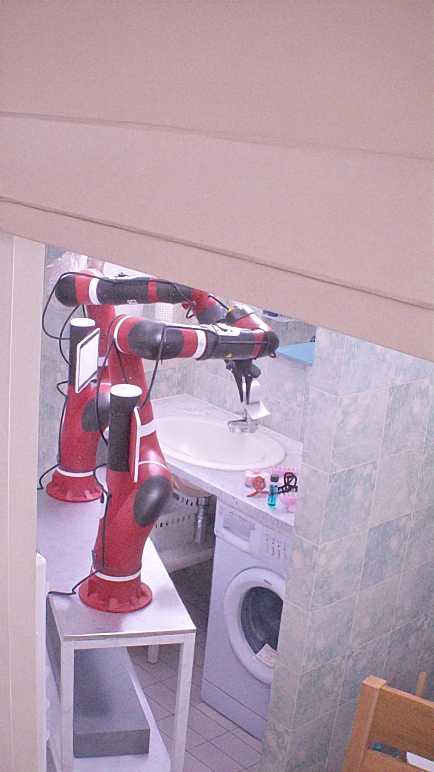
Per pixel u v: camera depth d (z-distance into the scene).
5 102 0.652
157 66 0.524
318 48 0.435
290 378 3.695
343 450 2.495
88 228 0.586
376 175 0.403
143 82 0.535
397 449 2.659
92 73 0.570
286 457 3.534
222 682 3.403
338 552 2.607
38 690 1.063
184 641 2.571
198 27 0.494
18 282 0.818
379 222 0.406
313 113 0.443
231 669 3.354
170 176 0.506
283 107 0.457
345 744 2.949
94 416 3.229
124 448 2.542
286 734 2.729
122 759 2.808
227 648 3.355
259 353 2.762
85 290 3.158
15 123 0.618
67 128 0.573
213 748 3.233
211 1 0.484
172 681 3.628
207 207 0.487
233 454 3.729
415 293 0.397
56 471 3.358
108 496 2.569
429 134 0.396
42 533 3.044
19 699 0.941
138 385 2.703
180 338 2.551
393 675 3.016
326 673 2.744
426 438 2.744
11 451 0.859
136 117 0.543
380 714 1.964
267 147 0.450
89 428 3.237
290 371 3.691
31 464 0.878
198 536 3.705
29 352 0.845
